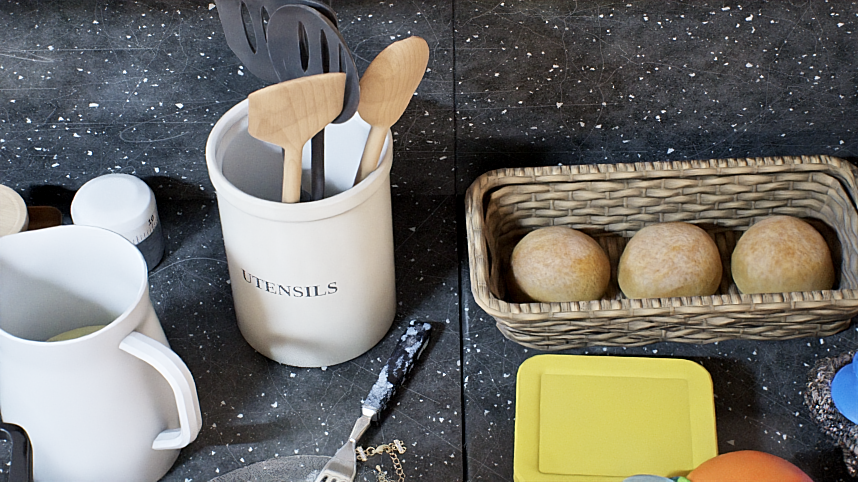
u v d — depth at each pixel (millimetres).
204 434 1104
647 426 1047
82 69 1180
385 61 941
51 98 1199
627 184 1193
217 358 1153
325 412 1116
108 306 1085
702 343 1147
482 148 1234
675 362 1081
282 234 1051
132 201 1182
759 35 1159
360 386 1132
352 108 951
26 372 984
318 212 1034
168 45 1165
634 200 1202
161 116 1212
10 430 739
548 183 1198
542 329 1122
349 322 1120
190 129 1221
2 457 1094
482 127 1219
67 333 1099
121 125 1218
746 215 1212
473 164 1245
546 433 1045
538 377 1077
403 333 1149
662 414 1054
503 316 1094
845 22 1152
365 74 949
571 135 1225
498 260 1182
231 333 1170
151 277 1213
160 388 1033
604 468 1024
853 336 1155
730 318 1123
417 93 1197
